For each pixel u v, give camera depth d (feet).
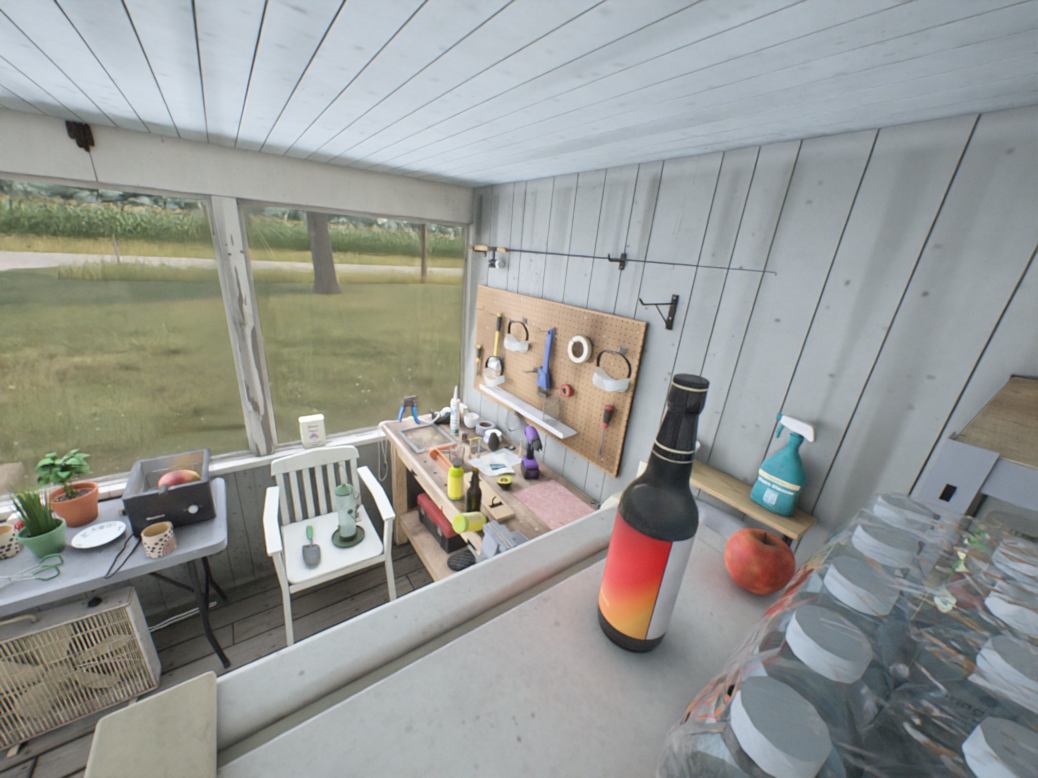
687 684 1.197
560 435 5.733
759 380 3.780
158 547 4.832
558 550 1.704
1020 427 1.580
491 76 2.505
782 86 2.337
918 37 1.763
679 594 1.518
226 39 2.281
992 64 1.934
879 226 2.943
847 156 3.034
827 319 3.280
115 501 5.779
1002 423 1.610
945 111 2.509
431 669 1.184
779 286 3.531
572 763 0.991
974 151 2.530
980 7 1.542
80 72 2.986
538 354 6.394
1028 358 2.471
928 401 2.861
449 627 1.354
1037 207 2.366
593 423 5.588
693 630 1.374
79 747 4.979
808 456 3.534
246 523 7.092
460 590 1.470
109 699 5.414
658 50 2.040
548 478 6.364
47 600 4.346
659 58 2.121
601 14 1.772
